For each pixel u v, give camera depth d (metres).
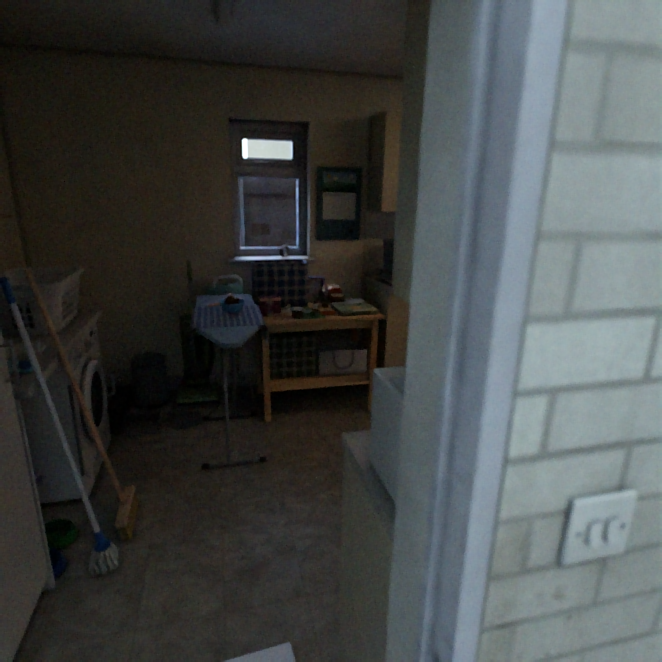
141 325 3.622
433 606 0.580
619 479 0.522
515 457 0.474
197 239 3.544
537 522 0.509
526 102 0.372
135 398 3.524
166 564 2.070
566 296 0.433
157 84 3.192
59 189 3.225
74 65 3.046
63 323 2.388
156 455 2.905
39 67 3.003
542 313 0.432
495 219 0.415
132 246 3.444
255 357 3.827
